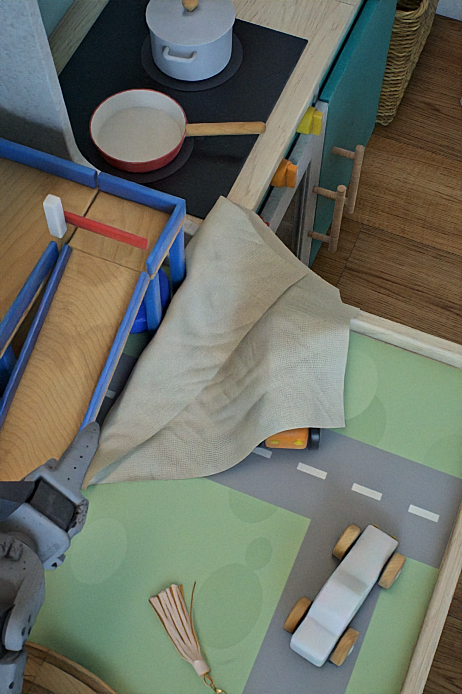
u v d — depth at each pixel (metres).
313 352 0.945
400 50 1.693
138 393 0.994
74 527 0.679
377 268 1.716
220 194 1.118
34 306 1.054
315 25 1.247
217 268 1.046
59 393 0.930
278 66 1.209
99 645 0.896
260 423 0.937
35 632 0.901
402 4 1.963
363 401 1.012
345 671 0.887
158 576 0.926
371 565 0.903
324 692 0.878
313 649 0.861
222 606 0.913
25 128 1.047
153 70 1.203
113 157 1.109
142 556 0.935
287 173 1.198
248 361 0.974
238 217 1.073
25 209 0.970
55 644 0.896
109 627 0.904
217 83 1.194
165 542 0.942
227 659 0.891
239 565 0.932
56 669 0.875
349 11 1.259
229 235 1.064
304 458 0.983
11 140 1.074
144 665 0.888
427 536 0.946
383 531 0.948
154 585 0.922
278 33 1.235
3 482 0.647
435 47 1.961
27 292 0.905
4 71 0.984
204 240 1.052
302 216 1.444
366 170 1.816
